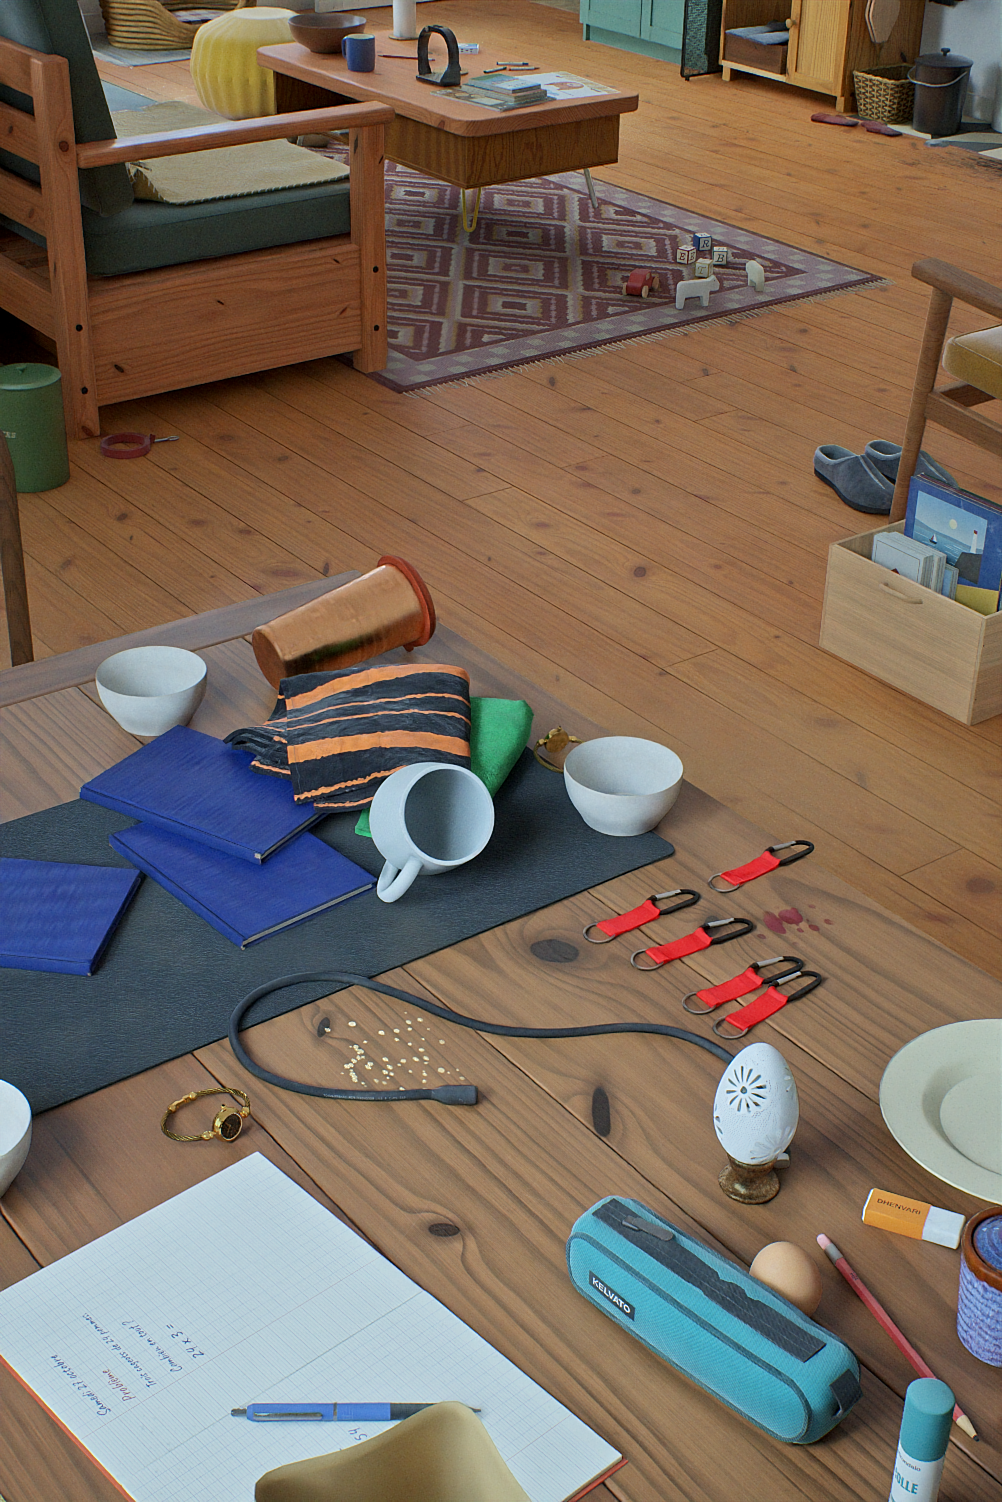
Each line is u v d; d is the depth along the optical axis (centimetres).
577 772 174.7
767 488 430.7
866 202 626.2
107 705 183.9
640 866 167.6
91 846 168.9
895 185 644.0
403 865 162.3
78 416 445.7
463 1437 91.3
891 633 352.0
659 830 172.8
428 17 870.8
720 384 485.0
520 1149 137.8
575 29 852.7
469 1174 135.6
